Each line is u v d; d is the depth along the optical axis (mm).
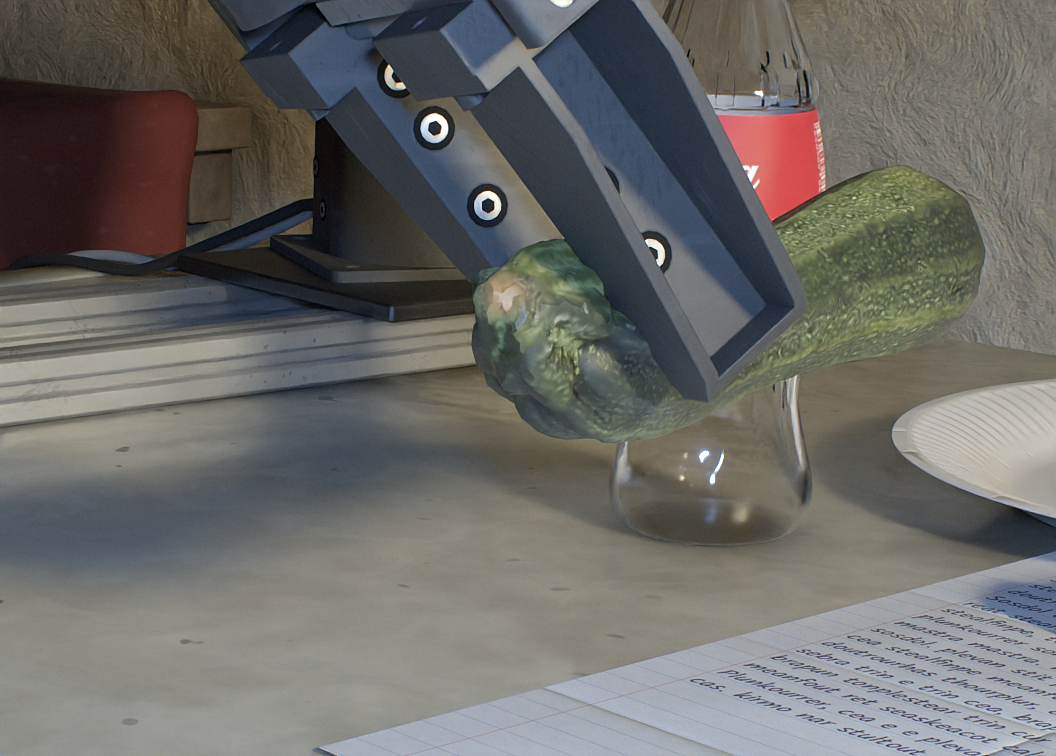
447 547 648
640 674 547
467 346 879
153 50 1446
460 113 491
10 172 1246
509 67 406
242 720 515
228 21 520
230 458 737
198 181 1379
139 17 1451
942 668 557
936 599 610
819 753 501
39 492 694
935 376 891
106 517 669
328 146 938
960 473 683
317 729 511
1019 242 1086
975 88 1091
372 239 899
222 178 1391
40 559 628
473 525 669
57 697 527
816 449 770
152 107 1321
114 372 791
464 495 701
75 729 508
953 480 667
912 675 552
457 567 630
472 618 588
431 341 873
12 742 500
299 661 554
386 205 895
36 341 873
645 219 450
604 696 532
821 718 522
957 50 1095
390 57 431
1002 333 1097
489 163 494
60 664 548
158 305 901
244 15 446
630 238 424
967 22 1090
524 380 445
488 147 494
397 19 433
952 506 704
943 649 571
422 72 423
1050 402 789
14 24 1528
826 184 1149
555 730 510
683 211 453
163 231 1336
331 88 482
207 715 518
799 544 659
